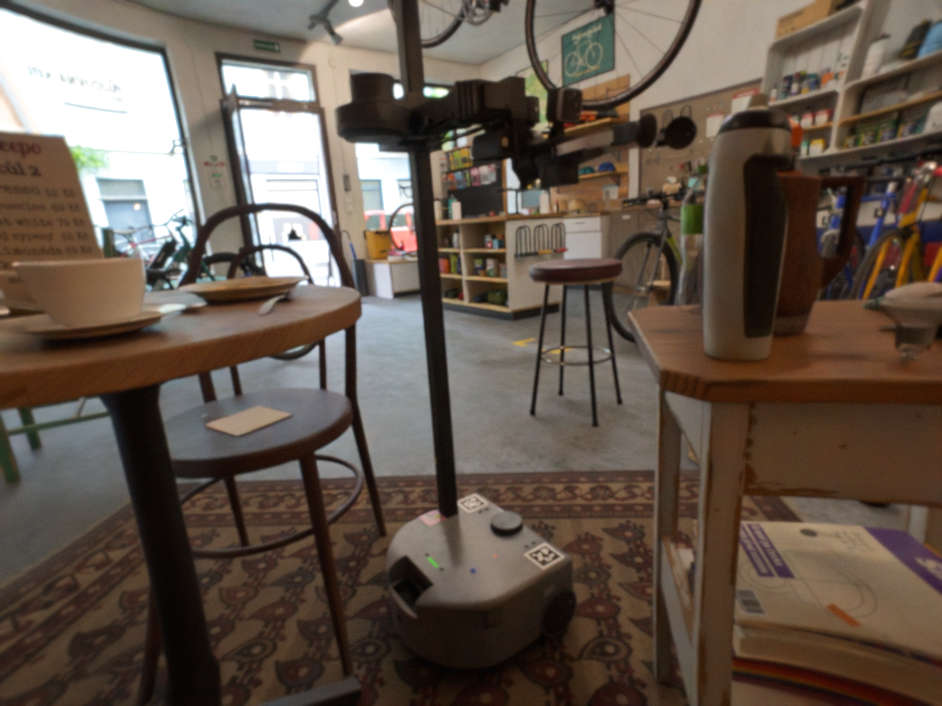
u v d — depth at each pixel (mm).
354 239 6710
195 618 732
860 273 2172
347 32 5827
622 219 5241
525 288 4372
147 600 1243
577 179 778
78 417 2015
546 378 2746
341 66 6268
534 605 993
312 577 1279
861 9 3777
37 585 1357
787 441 497
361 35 5936
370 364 3275
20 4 4940
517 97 777
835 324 628
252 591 1243
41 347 451
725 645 556
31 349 445
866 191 3923
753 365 488
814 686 618
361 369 3170
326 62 6161
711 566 536
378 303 6004
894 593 651
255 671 1016
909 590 657
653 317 739
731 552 528
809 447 495
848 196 573
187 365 428
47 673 1098
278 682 988
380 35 5978
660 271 4992
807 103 4157
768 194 455
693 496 1526
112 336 485
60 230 581
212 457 890
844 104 3800
